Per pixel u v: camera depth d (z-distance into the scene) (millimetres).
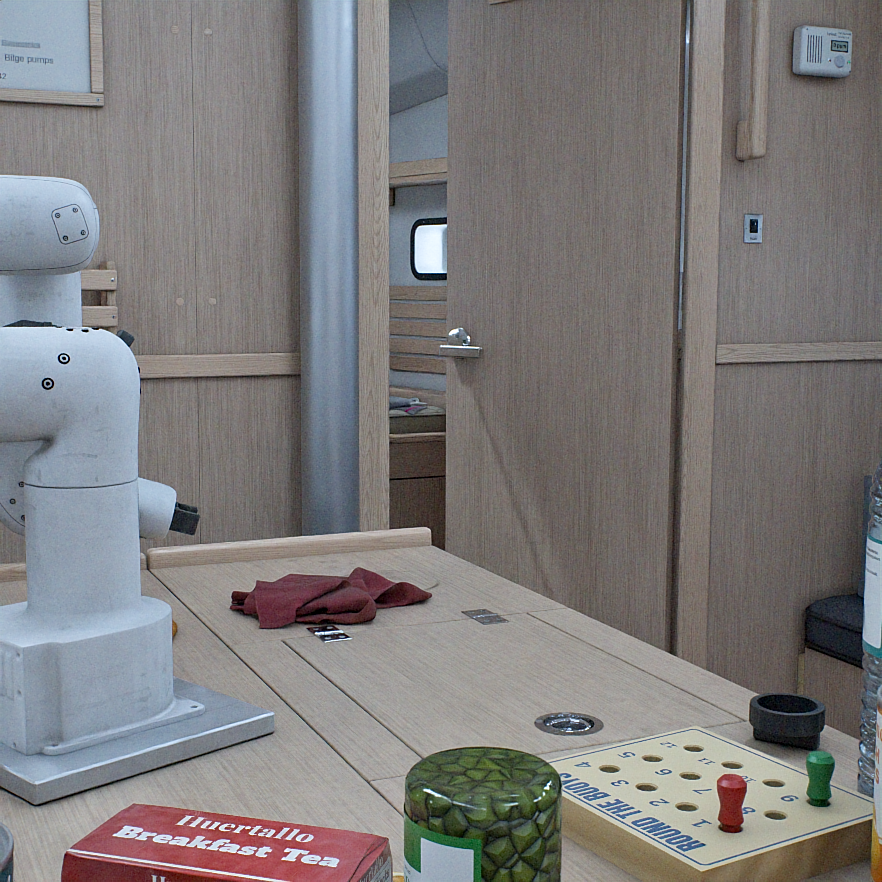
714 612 2474
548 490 2633
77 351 913
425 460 3375
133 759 891
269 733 976
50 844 787
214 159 2000
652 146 2385
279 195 2047
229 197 2016
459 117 2727
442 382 4100
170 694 971
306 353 2005
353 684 1098
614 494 2513
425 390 4102
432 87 3964
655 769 844
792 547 2531
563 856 771
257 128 2021
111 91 1928
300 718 1013
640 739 899
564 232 2549
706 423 2403
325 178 1959
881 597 801
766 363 2458
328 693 1074
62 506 917
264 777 893
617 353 2480
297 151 2050
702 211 2348
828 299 2499
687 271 2358
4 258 1043
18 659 883
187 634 1251
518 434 2680
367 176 2088
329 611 1286
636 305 2439
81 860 592
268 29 2011
